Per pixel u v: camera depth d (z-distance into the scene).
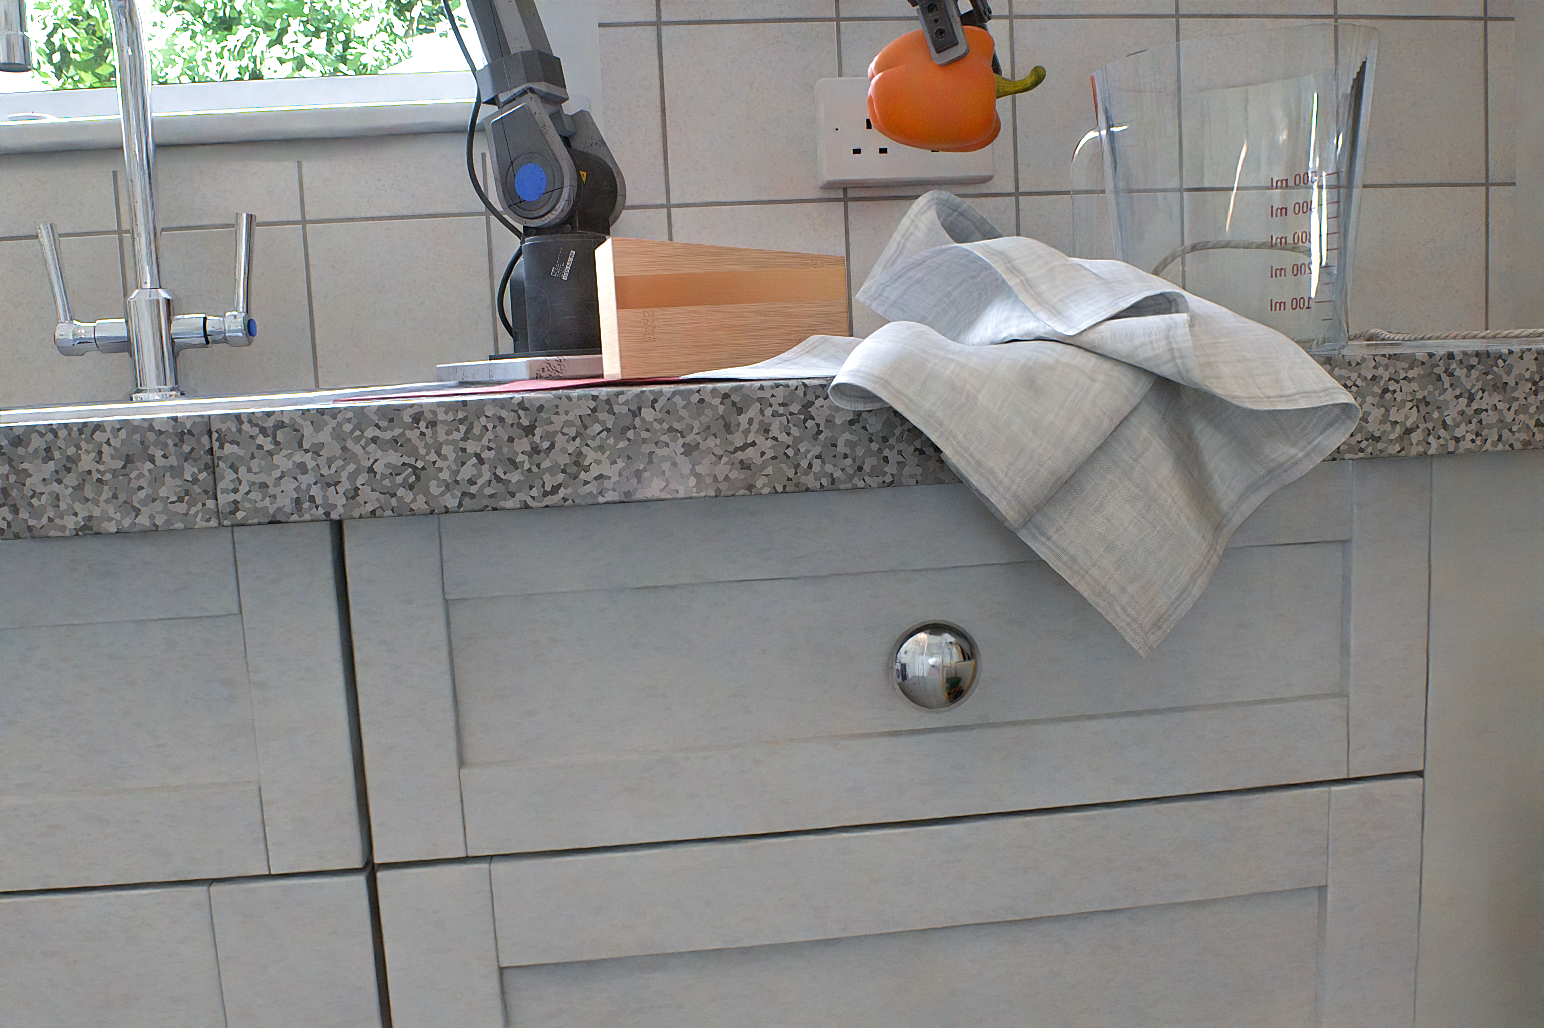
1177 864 0.518
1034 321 0.469
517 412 0.429
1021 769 0.506
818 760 0.496
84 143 0.961
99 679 0.470
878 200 1.045
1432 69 1.083
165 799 0.471
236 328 0.907
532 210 0.859
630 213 1.025
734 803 0.494
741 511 0.481
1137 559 0.442
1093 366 0.439
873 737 0.498
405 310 1.015
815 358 0.557
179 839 0.473
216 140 0.975
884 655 0.502
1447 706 0.527
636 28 1.008
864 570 0.489
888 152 1.010
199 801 0.472
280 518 0.424
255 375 1.008
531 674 0.488
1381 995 0.536
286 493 0.424
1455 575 0.521
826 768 0.497
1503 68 1.090
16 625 0.457
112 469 0.416
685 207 1.029
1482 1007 0.547
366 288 1.009
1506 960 0.545
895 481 0.445
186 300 0.995
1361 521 0.509
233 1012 0.483
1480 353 0.464
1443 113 1.088
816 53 1.026
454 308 1.019
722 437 0.437
